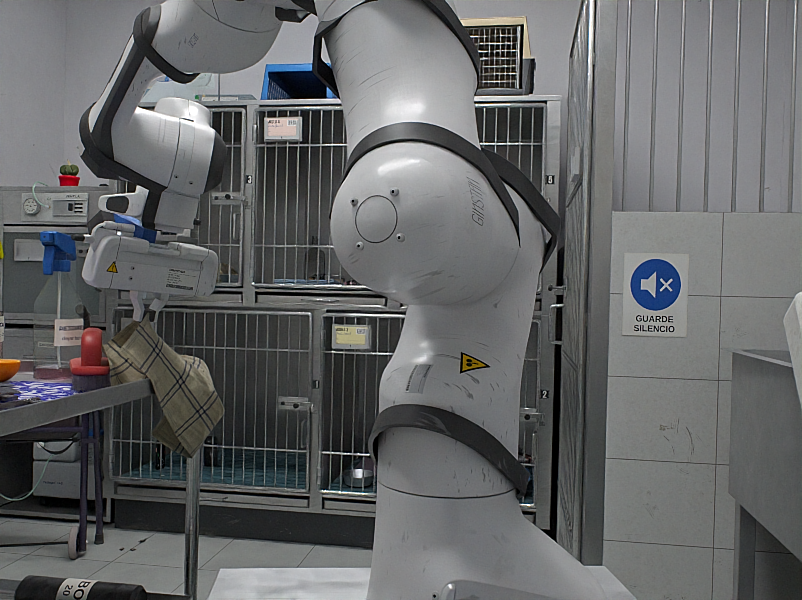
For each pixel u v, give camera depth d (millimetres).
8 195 3163
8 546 2656
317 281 2838
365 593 712
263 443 3611
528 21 3413
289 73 3045
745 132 3272
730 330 1773
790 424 1319
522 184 598
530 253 591
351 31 567
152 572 2593
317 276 2838
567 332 2417
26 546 2819
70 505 3228
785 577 1759
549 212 618
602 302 1818
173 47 818
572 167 2083
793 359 532
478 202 497
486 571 534
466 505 537
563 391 2528
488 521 542
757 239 1762
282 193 3231
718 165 3290
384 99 542
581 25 2141
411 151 489
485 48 3103
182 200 1060
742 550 1642
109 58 3734
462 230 478
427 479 539
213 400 1143
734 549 1672
